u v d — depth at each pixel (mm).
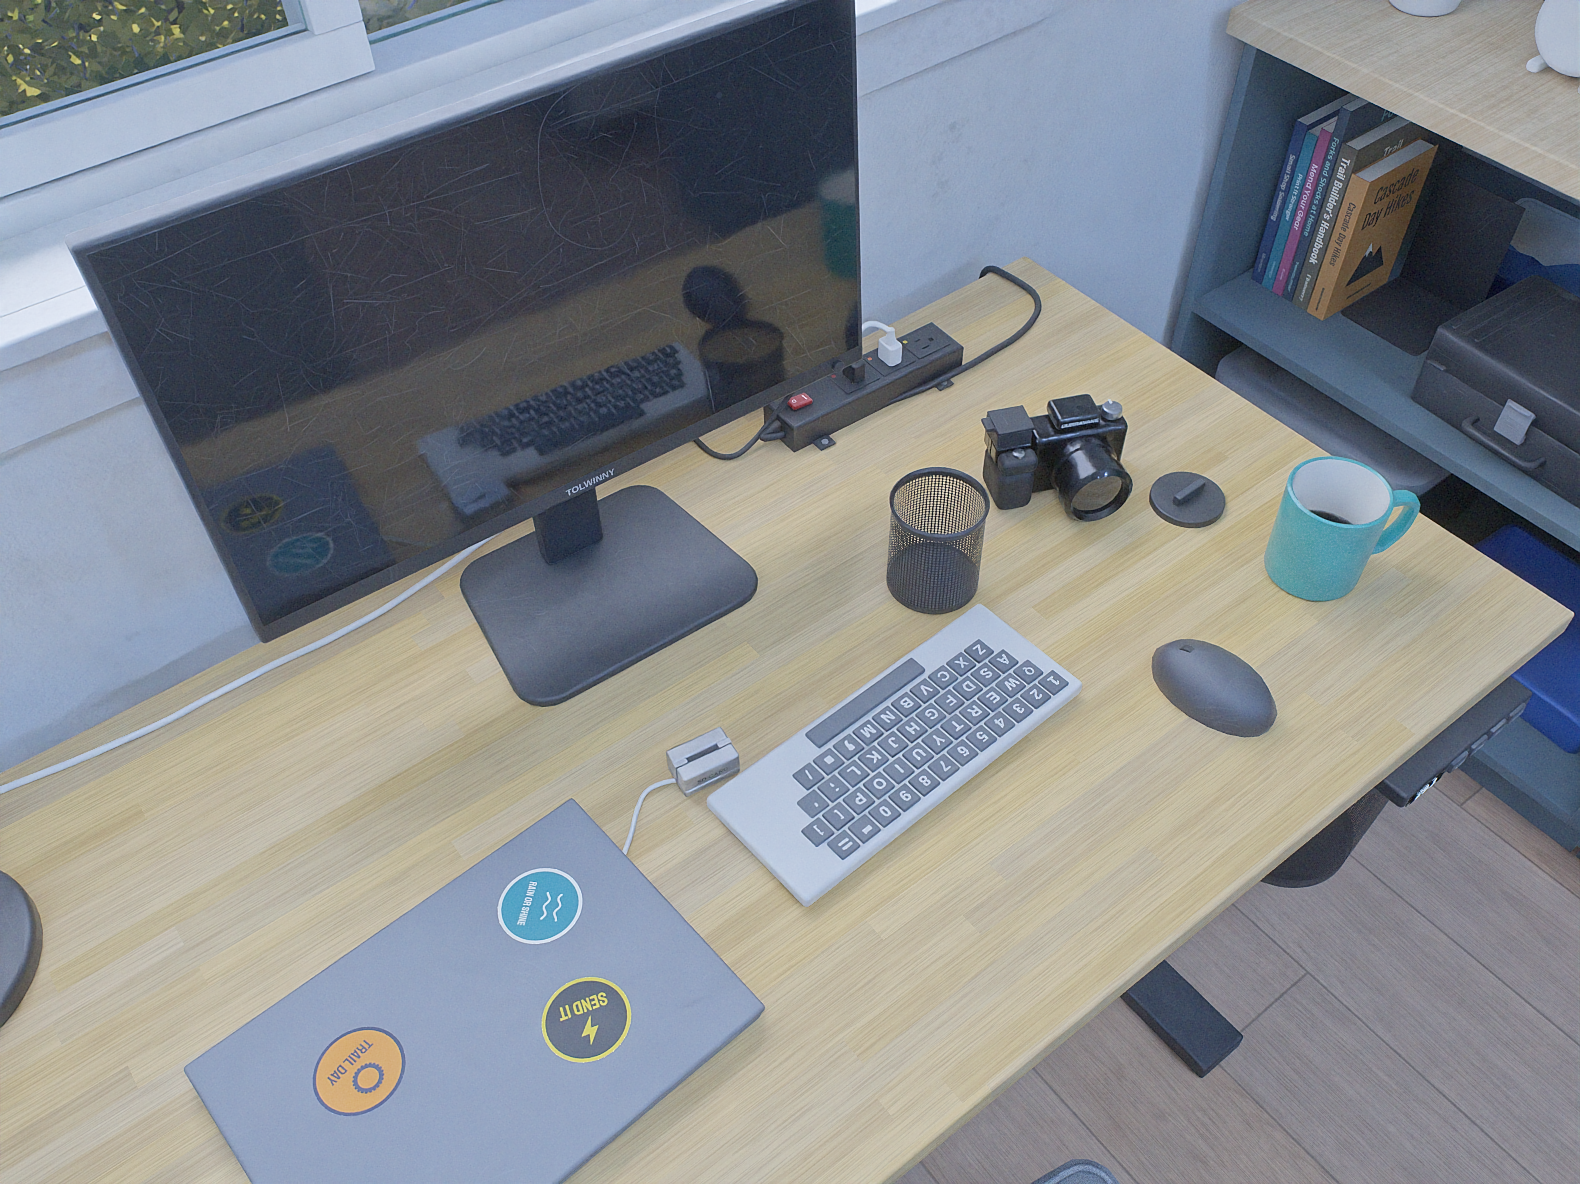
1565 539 1573
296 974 965
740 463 1302
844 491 1275
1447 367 1647
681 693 1123
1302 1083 1651
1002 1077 909
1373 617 1164
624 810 1050
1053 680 1099
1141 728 1092
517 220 916
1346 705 1104
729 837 1032
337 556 985
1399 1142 1604
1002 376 1380
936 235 1498
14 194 988
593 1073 892
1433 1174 1580
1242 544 1222
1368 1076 1656
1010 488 1228
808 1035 929
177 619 1176
